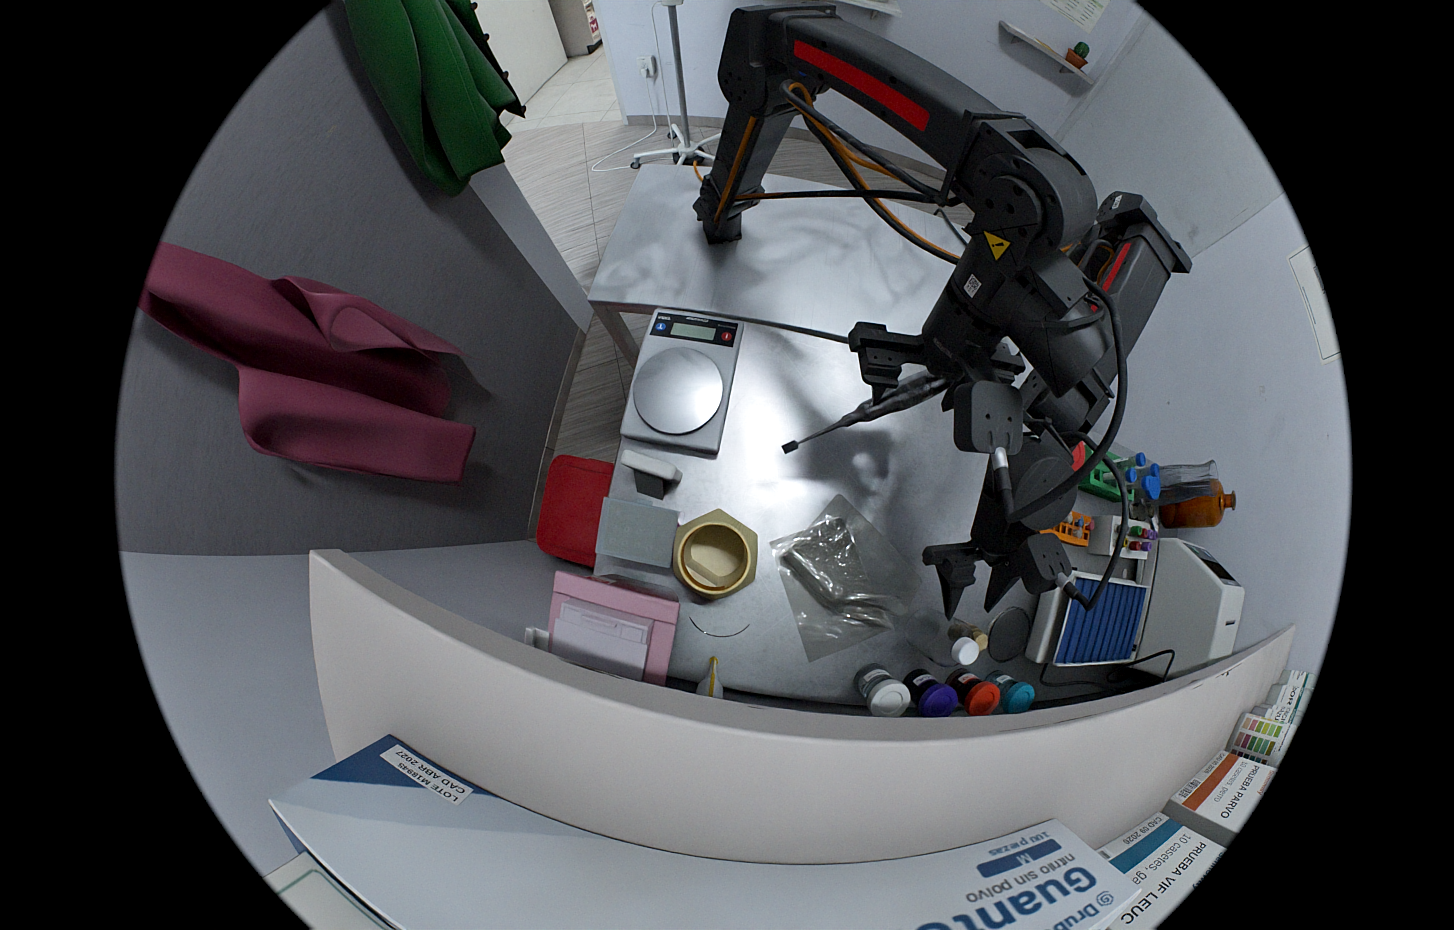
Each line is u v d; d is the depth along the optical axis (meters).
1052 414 0.289
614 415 1.467
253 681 0.114
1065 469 0.249
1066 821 0.076
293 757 0.092
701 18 0.898
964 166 0.160
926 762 0.082
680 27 0.954
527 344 1.098
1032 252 0.156
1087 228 0.140
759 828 0.081
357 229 0.370
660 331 0.529
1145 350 0.683
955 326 0.251
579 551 1.009
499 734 0.083
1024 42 0.535
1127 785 0.076
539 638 0.349
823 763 0.083
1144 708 0.080
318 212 0.267
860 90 0.171
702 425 0.505
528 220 0.878
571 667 0.097
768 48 0.188
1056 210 0.123
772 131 0.312
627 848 0.076
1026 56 0.603
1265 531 0.231
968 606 0.523
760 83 0.221
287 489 0.359
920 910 0.052
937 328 0.270
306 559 0.391
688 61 1.169
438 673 0.084
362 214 0.364
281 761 0.079
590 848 0.072
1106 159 0.650
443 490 0.839
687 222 0.605
